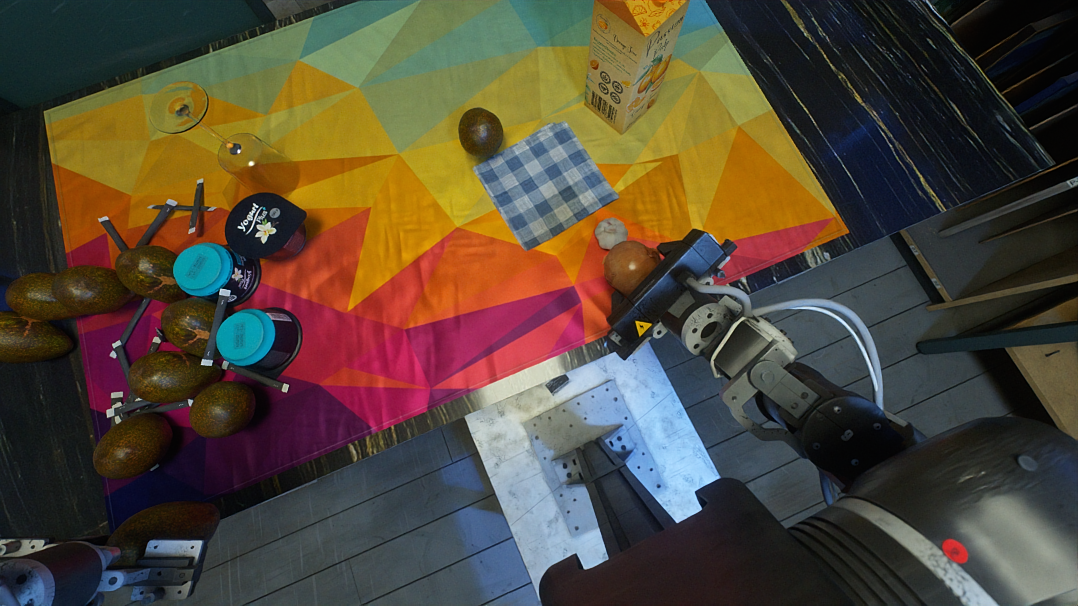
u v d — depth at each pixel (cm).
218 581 125.1
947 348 125.1
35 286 57.2
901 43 71.6
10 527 57.6
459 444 132.2
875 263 142.3
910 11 73.1
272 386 60.3
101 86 73.4
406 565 124.9
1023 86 115.6
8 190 69.2
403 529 127.1
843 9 73.5
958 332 136.6
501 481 85.4
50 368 62.4
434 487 129.6
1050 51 116.1
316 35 74.7
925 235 133.7
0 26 110.6
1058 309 111.8
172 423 60.1
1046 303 138.0
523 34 73.7
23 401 61.4
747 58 71.7
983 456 17.5
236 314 57.3
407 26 74.6
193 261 58.7
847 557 17.4
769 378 30.9
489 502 128.3
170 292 60.2
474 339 61.8
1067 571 15.0
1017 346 106.7
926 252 132.5
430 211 66.6
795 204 65.4
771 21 73.2
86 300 56.0
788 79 70.6
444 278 64.0
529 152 68.0
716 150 67.8
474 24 74.4
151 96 72.6
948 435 20.8
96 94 72.9
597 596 20.5
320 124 70.6
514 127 69.6
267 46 74.4
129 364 62.2
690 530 22.6
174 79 73.2
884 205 65.2
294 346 61.4
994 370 133.6
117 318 63.8
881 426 31.1
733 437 131.0
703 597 16.7
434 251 65.0
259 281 64.5
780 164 67.0
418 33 74.3
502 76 71.9
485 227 65.7
